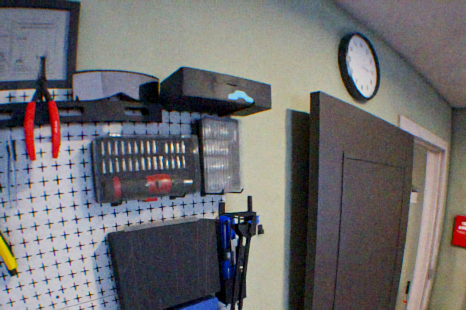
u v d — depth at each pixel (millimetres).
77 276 484
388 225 1217
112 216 507
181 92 431
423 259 2244
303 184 886
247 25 602
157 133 524
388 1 718
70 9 336
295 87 765
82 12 363
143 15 439
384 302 1412
